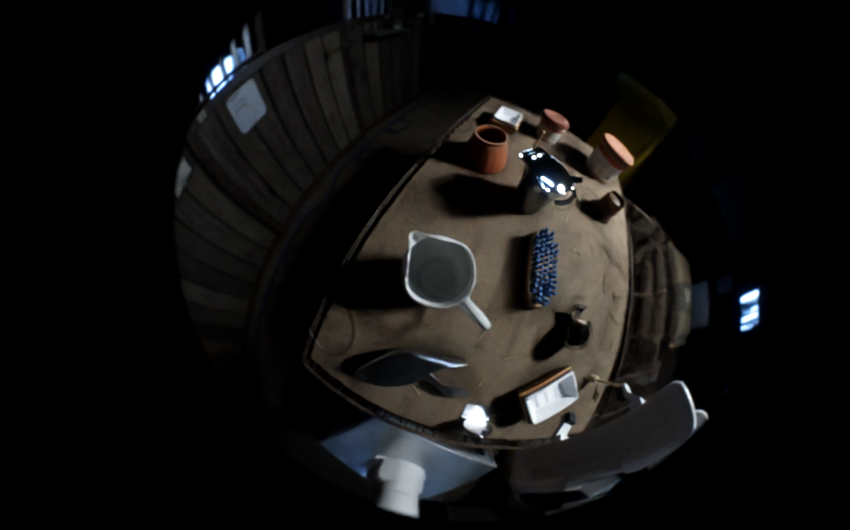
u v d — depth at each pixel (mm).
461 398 207
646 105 743
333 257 923
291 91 444
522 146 537
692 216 1327
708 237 931
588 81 5233
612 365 263
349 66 749
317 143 913
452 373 230
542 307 318
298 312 665
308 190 1006
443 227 356
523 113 664
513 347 272
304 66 408
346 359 192
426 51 1466
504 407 205
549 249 328
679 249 1483
